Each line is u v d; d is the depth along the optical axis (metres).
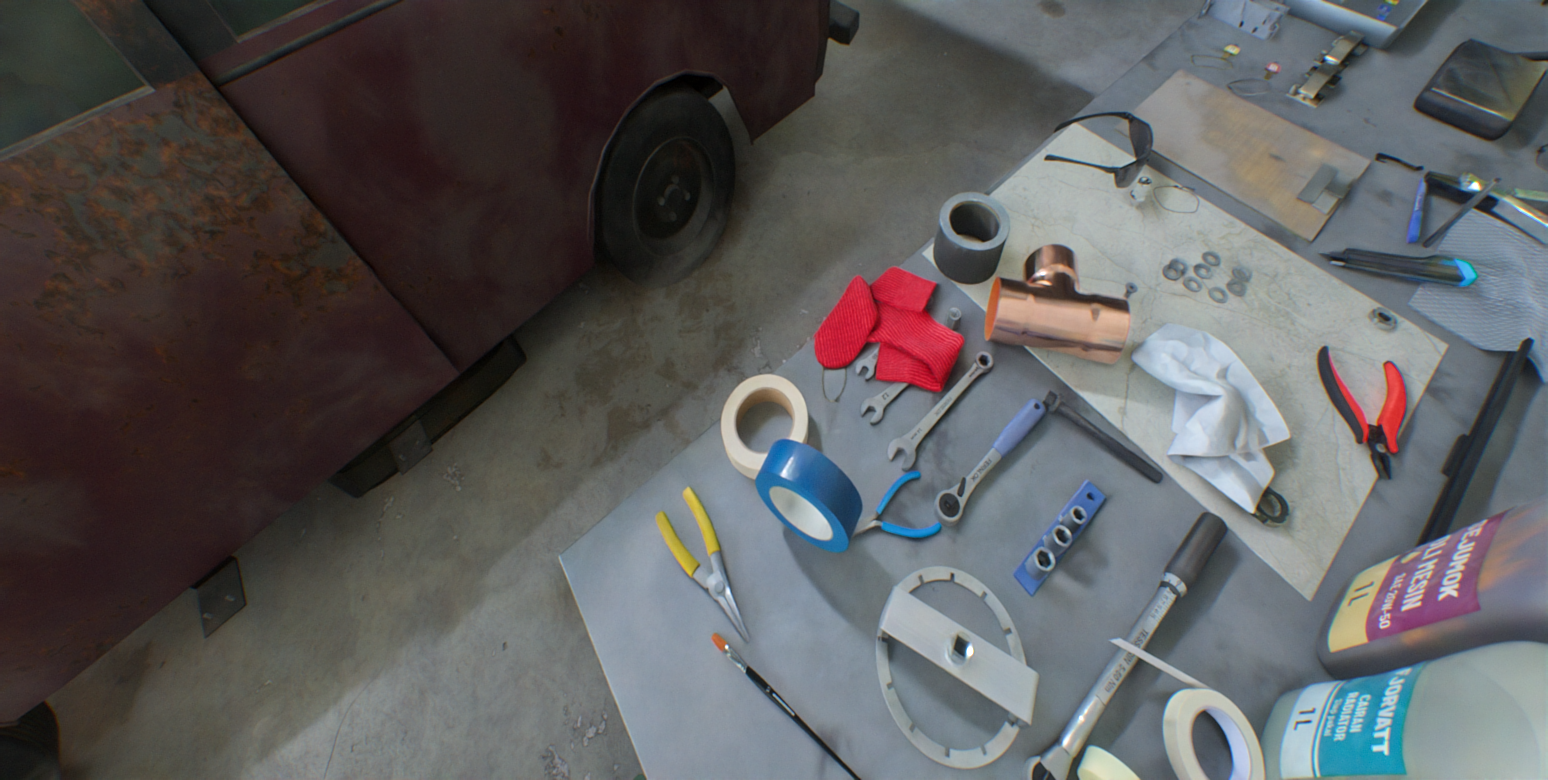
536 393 1.755
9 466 0.841
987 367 0.648
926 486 0.587
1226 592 0.512
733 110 2.498
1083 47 2.561
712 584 0.538
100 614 1.041
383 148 1.031
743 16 1.523
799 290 1.903
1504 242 0.700
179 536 1.076
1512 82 0.809
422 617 1.413
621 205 1.571
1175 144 0.841
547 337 1.874
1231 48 0.964
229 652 1.402
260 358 1.023
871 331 0.692
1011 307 0.619
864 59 2.642
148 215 0.823
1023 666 0.458
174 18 0.782
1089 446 0.598
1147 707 0.470
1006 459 0.597
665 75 1.425
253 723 1.311
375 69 0.968
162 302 0.881
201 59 0.815
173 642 1.425
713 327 1.844
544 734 1.255
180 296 0.894
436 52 1.023
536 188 1.309
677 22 1.374
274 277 0.978
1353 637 0.445
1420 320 0.651
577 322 1.899
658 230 1.792
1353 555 0.521
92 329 0.836
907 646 0.508
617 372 1.775
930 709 0.481
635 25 1.293
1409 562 0.441
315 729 1.295
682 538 0.577
